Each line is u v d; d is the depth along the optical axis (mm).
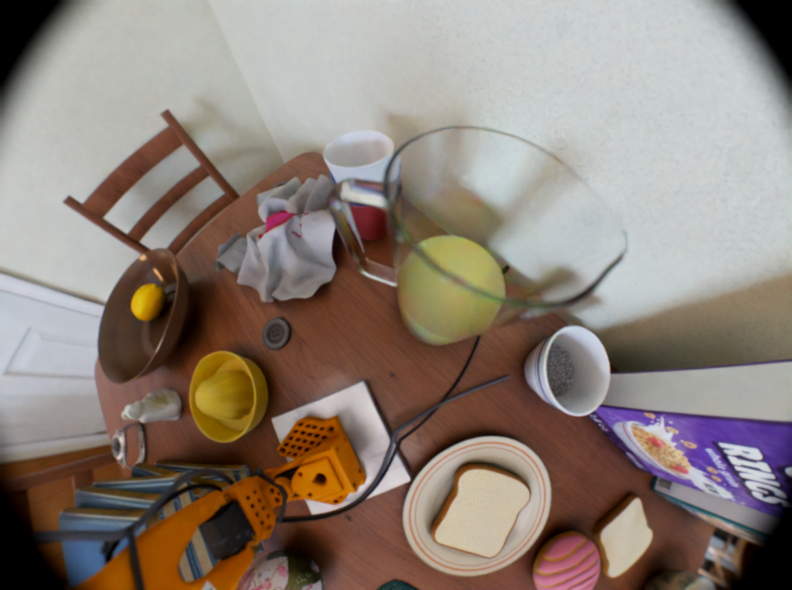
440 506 192
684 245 113
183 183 433
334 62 232
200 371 227
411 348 270
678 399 107
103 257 369
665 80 61
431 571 160
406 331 279
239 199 384
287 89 350
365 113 289
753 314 78
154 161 344
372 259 319
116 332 226
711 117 53
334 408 228
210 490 146
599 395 175
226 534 81
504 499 179
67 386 358
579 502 179
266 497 131
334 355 268
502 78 140
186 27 222
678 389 113
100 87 175
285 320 282
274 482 137
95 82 162
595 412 204
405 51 169
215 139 476
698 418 83
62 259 266
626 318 214
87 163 234
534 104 141
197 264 326
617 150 117
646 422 135
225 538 79
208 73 334
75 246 287
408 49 166
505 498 179
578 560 119
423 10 122
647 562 118
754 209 55
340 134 376
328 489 139
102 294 405
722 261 90
